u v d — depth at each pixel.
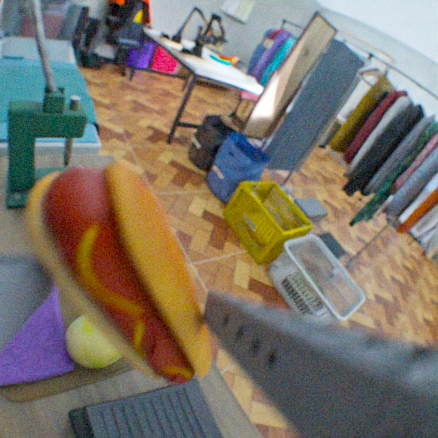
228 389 0.335
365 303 1.913
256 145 2.980
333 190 3.415
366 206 1.628
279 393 0.051
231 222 1.839
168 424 0.232
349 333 0.057
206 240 1.644
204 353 0.119
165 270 0.074
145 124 2.383
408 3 2.010
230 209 2.001
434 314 2.350
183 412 0.254
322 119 2.102
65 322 0.298
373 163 1.573
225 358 1.124
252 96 3.053
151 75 3.612
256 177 1.888
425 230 3.577
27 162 0.359
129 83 3.008
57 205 0.055
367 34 3.914
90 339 0.250
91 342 0.249
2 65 0.680
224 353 1.142
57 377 0.244
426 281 2.865
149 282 0.071
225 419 0.299
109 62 3.032
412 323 2.017
